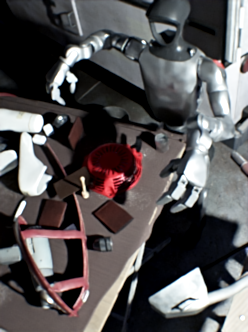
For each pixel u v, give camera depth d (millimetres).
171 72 1099
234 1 1078
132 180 1131
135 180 1138
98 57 2203
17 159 1196
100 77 2850
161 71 1115
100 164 1146
